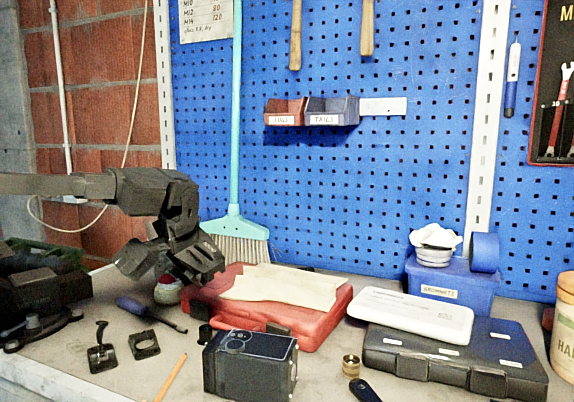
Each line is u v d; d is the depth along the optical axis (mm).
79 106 1555
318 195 1119
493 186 920
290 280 877
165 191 458
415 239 858
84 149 1583
